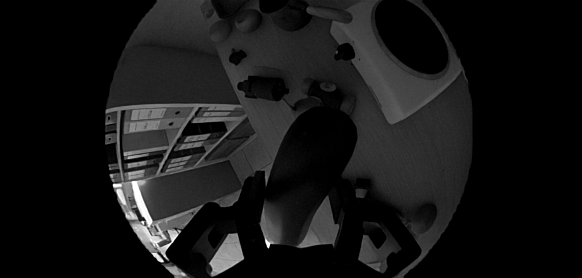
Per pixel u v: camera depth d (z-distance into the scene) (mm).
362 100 295
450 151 212
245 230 77
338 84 312
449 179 209
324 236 342
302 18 301
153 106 446
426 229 190
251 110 401
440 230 195
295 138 108
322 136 101
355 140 107
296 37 340
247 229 78
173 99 521
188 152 1045
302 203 116
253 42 389
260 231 78
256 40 385
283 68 358
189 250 61
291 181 112
